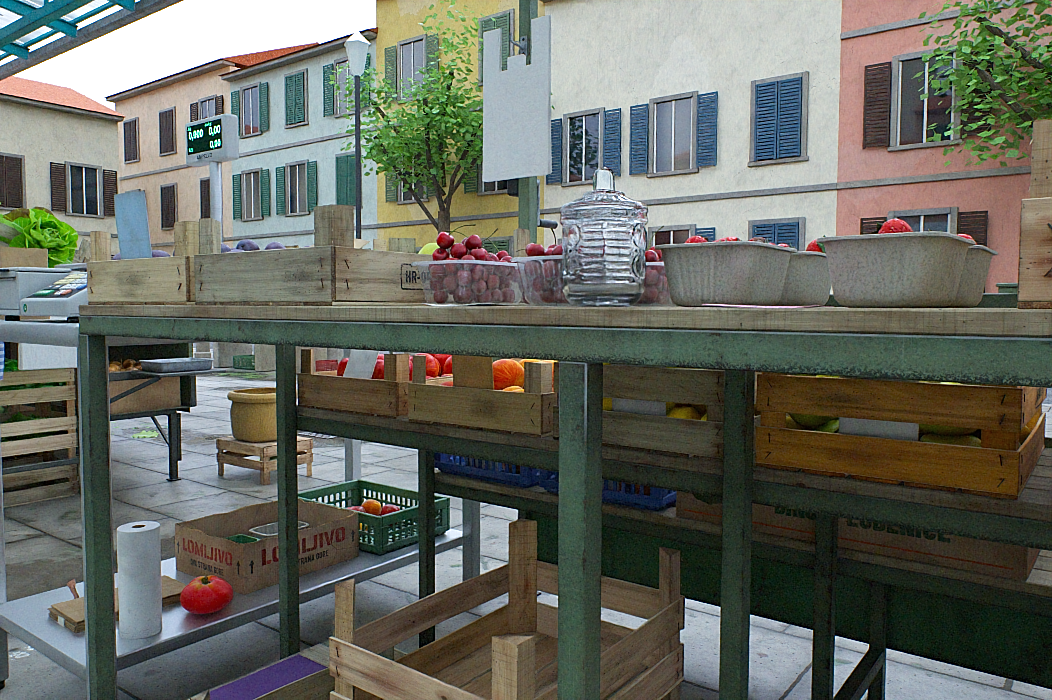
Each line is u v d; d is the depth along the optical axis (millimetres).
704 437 1070
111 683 1328
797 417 1010
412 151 20413
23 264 1750
